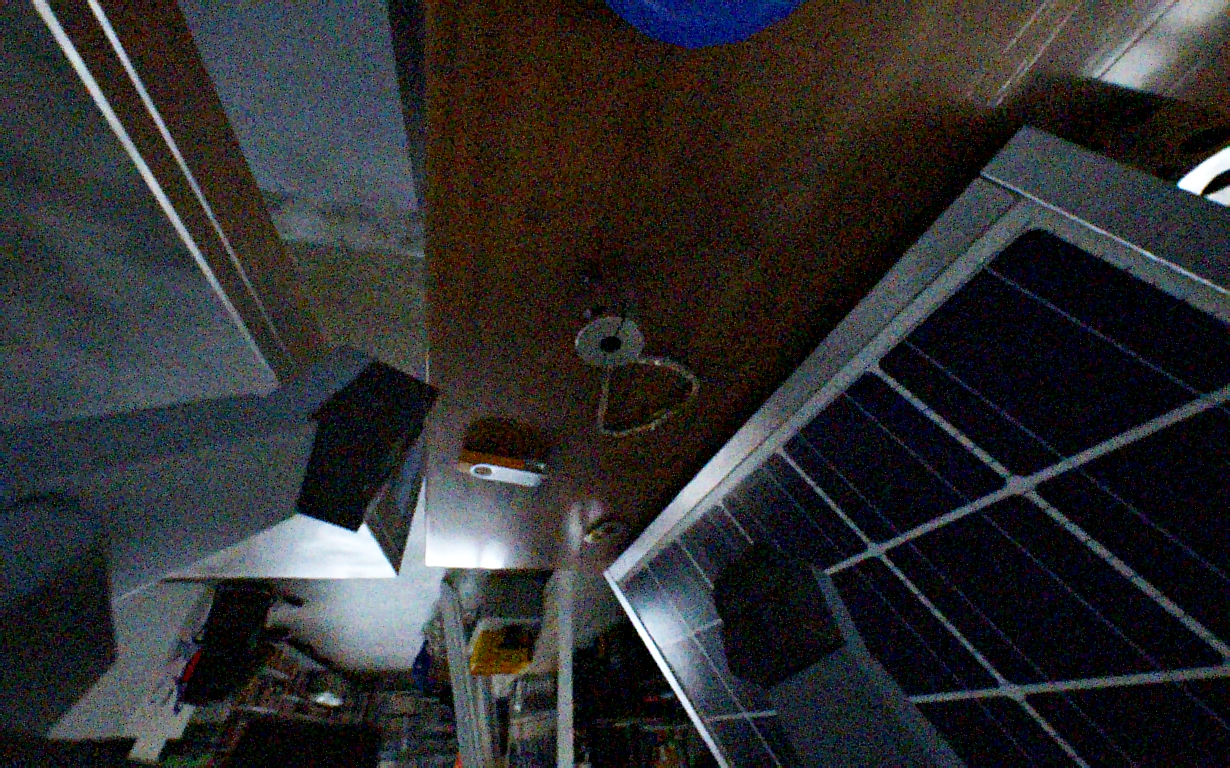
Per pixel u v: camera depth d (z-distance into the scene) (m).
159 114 0.134
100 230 0.143
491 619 2.855
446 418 0.218
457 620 2.965
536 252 0.146
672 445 0.251
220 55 0.514
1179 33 0.108
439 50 0.102
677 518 0.286
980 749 0.168
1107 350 0.112
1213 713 0.115
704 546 0.274
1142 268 0.104
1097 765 0.139
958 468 0.147
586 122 0.116
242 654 2.574
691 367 0.198
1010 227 0.120
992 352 0.131
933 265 0.136
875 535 0.178
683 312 0.171
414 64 0.601
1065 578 0.132
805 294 0.167
